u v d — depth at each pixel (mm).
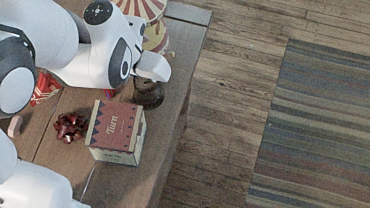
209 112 2075
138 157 1174
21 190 788
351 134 2002
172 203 1958
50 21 613
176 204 1955
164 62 1030
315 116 2036
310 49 2138
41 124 1255
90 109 1261
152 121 1240
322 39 2156
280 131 2024
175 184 1982
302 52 2135
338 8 2201
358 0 2209
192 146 2030
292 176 1960
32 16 580
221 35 2192
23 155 1230
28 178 793
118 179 1195
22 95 548
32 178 793
